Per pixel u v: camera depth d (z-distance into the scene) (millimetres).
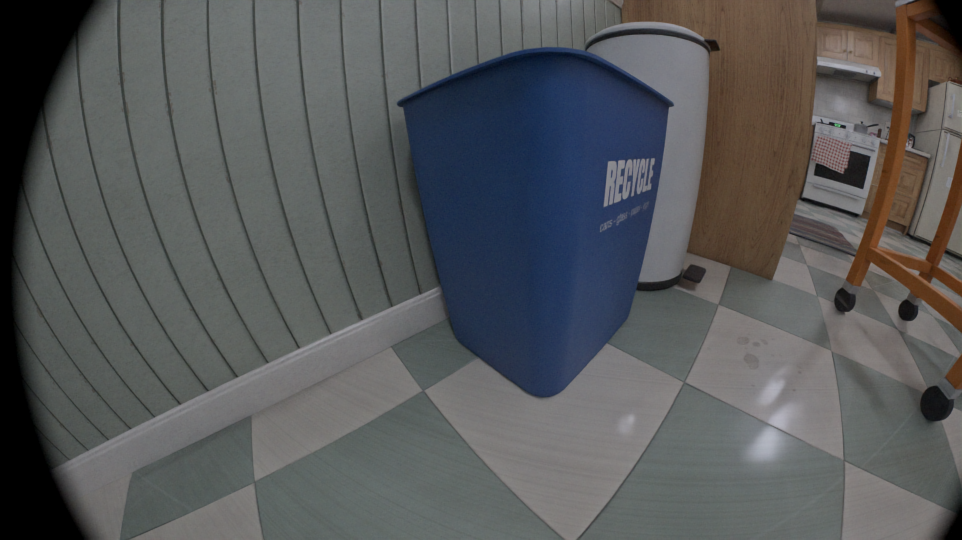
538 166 216
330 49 265
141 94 112
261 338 326
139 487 130
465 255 351
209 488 190
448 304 460
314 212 342
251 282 299
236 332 294
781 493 189
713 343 450
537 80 179
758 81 471
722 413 317
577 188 229
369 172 381
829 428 232
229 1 140
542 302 289
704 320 516
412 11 313
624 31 394
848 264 704
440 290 548
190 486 179
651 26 363
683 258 631
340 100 308
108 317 136
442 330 542
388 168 401
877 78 994
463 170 281
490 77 202
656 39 375
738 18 420
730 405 326
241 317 298
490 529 224
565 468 286
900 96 187
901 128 212
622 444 306
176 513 136
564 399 382
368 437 322
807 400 289
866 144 1286
